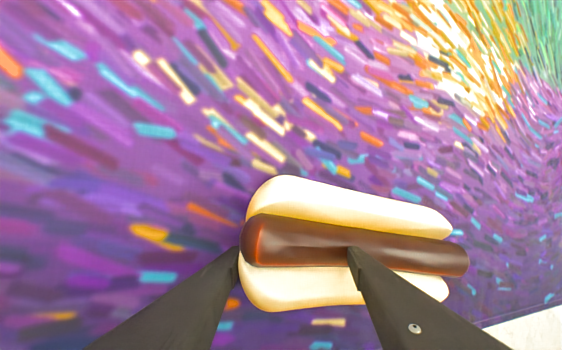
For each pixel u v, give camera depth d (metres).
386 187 0.196
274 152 0.156
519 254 0.279
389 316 0.076
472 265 0.239
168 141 0.130
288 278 0.108
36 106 0.108
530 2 0.333
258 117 0.152
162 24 0.132
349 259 0.121
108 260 0.115
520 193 0.289
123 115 0.122
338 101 0.180
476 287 0.240
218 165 0.140
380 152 0.195
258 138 0.152
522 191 0.291
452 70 0.245
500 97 0.283
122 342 0.068
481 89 0.266
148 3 0.130
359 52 0.192
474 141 0.254
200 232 0.134
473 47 0.264
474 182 0.249
